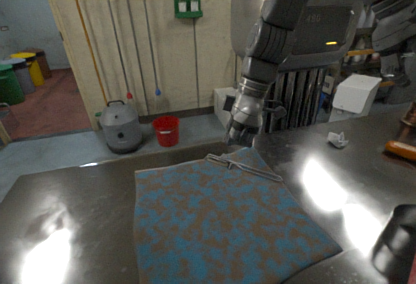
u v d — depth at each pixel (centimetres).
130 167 52.8
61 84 405.7
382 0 39.7
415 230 36.2
